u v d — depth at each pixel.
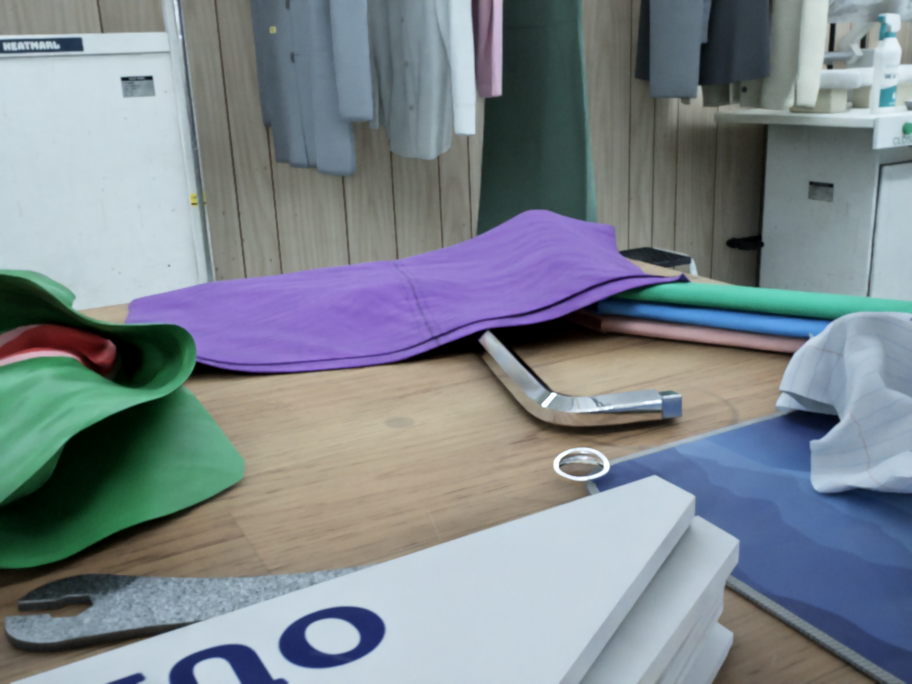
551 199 2.379
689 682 0.213
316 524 0.307
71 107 1.941
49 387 0.304
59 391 0.302
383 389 0.434
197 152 2.041
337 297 0.563
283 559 0.286
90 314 0.597
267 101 2.281
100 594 0.265
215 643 0.170
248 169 2.435
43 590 0.269
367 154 2.584
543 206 2.404
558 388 0.425
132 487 0.316
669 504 0.216
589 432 0.373
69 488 0.322
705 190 3.216
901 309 0.421
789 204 3.115
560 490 0.324
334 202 2.572
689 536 0.217
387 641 0.168
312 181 2.526
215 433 0.342
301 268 2.572
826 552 0.273
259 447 0.373
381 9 2.282
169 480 0.322
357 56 1.846
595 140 2.943
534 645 0.166
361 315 0.535
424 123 2.152
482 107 2.722
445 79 2.098
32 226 1.960
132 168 2.028
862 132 2.816
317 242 2.576
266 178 2.463
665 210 3.151
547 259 0.550
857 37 3.164
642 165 3.058
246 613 0.180
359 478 0.340
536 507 0.312
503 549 0.199
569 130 2.280
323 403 0.419
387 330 0.515
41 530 0.304
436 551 0.199
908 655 0.226
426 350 0.470
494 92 2.038
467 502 0.318
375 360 0.473
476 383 0.436
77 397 0.298
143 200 2.055
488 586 0.184
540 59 2.296
